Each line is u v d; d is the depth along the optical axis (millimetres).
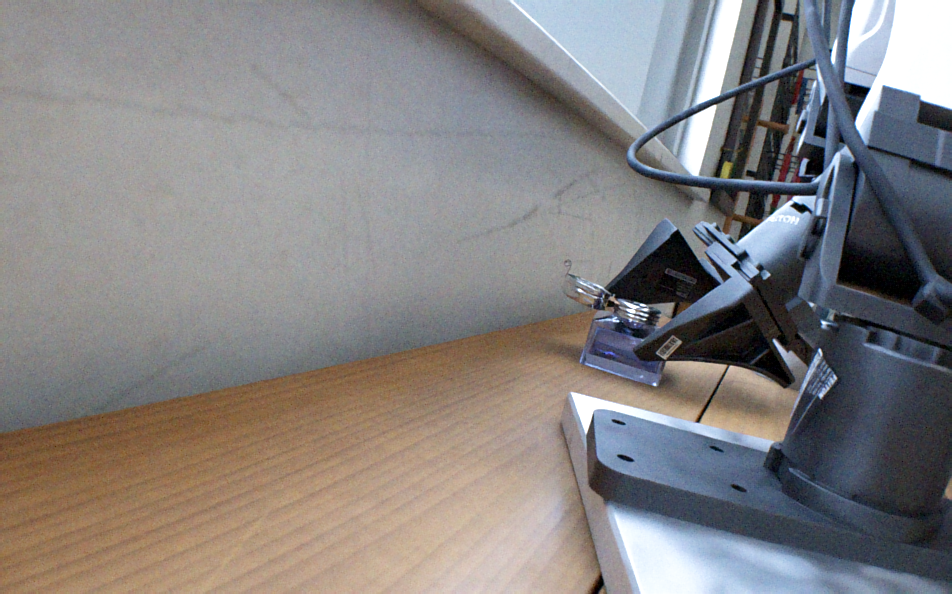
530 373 413
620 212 837
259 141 273
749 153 2031
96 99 200
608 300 514
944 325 205
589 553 208
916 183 213
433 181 410
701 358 458
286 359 333
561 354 489
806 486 217
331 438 246
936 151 212
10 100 174
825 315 1482
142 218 232
